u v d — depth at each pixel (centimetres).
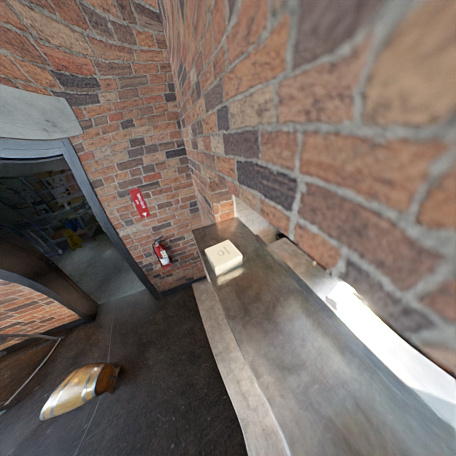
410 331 12.3
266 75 20.3
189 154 113.5
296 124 19.7
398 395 24.9
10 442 101.5
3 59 62.5
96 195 108.9
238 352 74.5
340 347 34.3
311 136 18.3
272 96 21.4
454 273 9.1
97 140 90.0
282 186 27.6
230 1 20.6
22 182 350.7
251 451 42.3
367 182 13.8
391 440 21.8
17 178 343.1
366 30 9.5
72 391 92.8
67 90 70.0
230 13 21.4
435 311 10.4
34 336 126.8
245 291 53.6
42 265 122.9
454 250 8.8
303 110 17.6
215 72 34.3
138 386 114.6
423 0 8.0
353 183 15.4
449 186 8.2
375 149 11.9
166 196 138.2
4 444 101.7
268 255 67.8
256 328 42.5
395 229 12.3
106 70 72.2
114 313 184.2
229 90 31.9
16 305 117.5
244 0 18.2
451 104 7.6
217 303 100.9
